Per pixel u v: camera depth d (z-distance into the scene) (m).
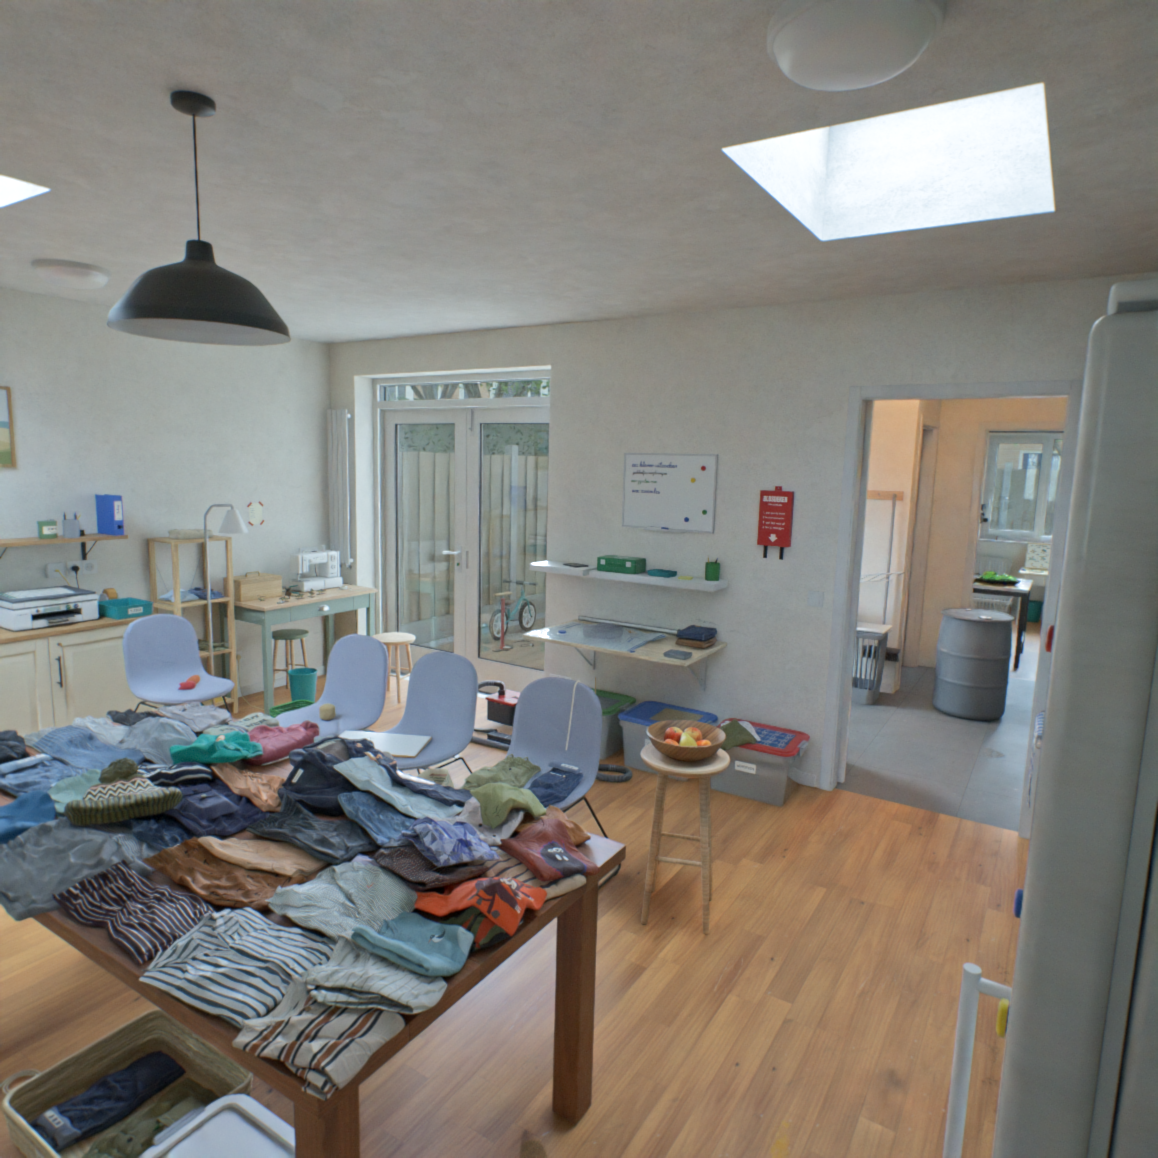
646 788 4.248
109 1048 2.219
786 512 4.198
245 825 2.081
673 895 3.203
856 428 3.990
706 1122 2.103
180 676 4.462
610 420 4.770
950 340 3.726
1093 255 3.062
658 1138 2.049
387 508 6.227
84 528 4.664
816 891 3.260
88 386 4.605
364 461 6.089
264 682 5.249
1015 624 9.065
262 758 2.501
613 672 4.955
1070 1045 0.496
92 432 4.649
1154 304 0.446
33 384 4.364
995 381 3.644
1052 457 9.228
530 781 3.192
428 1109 2.122
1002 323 3.604
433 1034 2.398
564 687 3.322
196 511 5.250
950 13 1.463
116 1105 2.069
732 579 4.454
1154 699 0.462
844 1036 2.433
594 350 4.777
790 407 4.171
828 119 1.922
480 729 5.044
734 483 4.385
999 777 4.522
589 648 4.332
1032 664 7.199
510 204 2.623
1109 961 0.483
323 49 1.649
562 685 3.328
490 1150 2.001
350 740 2.517
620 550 4.831
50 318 4.402
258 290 1.960
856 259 3.207
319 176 2.403
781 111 1.885
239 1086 2.047
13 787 2.238
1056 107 1.829
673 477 4.574
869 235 2.872
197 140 2.148
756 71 1.696
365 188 2.501
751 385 4.272
